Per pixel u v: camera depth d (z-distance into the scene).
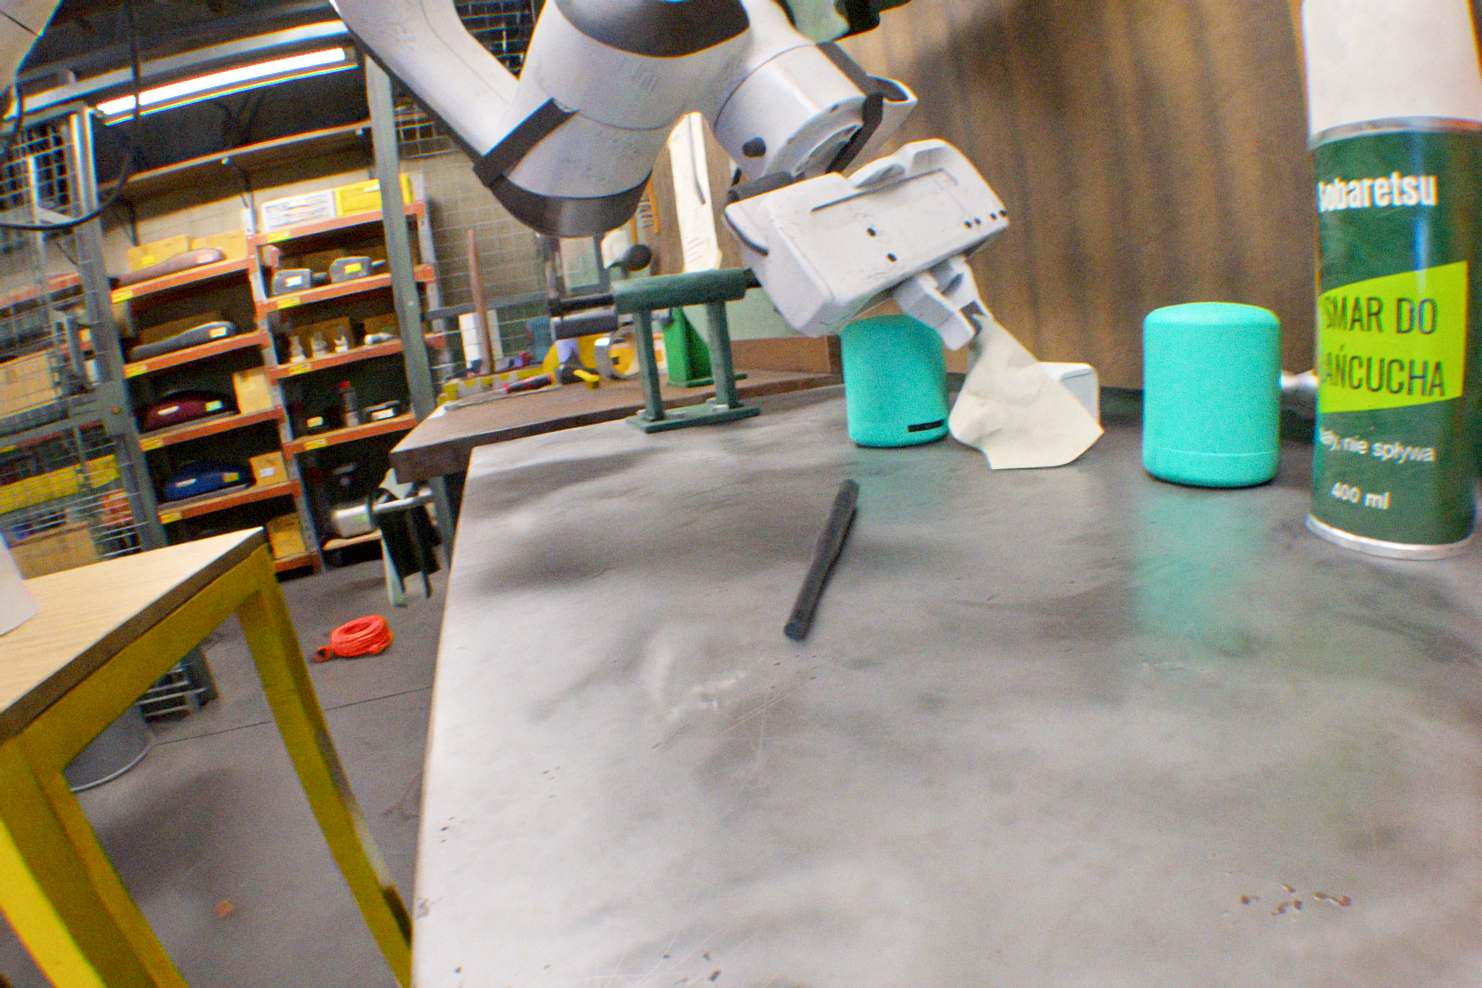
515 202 0.401
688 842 0.127
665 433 0.640
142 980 0.308
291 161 3.347
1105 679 0.159
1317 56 0.170
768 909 0.108
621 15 0.299
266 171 3.367
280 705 0.639
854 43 0.662
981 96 0.518
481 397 1.561
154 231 3.217
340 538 3.723
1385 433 0.184
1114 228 0.437
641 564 0.289
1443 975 0.064
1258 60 0.296
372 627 2.489
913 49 0.578
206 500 3.288
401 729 1.895
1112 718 0.144
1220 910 0.089
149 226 3.197
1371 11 0.145
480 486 0.512
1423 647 0.139
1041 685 0.162
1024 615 0.199
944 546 0.265
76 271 3.092
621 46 0.306
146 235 3.205
